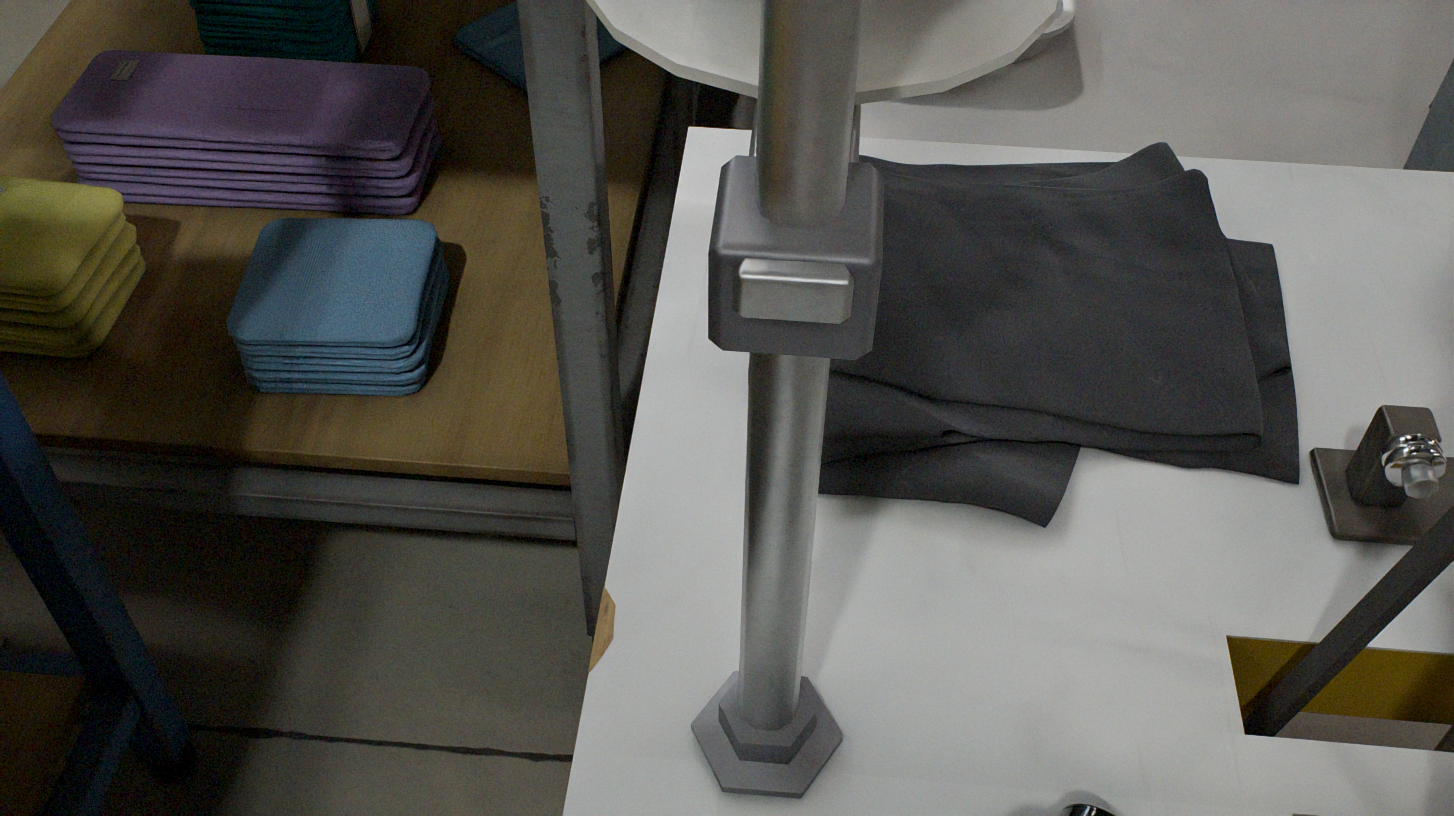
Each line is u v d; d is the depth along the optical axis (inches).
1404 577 14.72
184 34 64.81
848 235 9.96
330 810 47.41
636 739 15.89
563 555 54.96
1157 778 15.63
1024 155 23.62
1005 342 19.50
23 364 49.87
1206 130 31.21
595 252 37.30
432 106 57.10
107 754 42.48
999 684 16.44
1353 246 22.06
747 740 15.09
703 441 19.04
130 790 47.85
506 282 53.20
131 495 47.34
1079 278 20.67
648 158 59.13
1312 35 33.96
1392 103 32.00
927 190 22.15
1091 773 15.66
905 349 19.34
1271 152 30.67
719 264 9.95
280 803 47.57
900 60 11.38
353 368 47.94
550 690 50.73
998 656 16.71
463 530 47.13
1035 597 17.31
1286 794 15.52
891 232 21.01
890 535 17.96
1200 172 21.72
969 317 19.83
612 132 59.95
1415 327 20.78
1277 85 32.46
